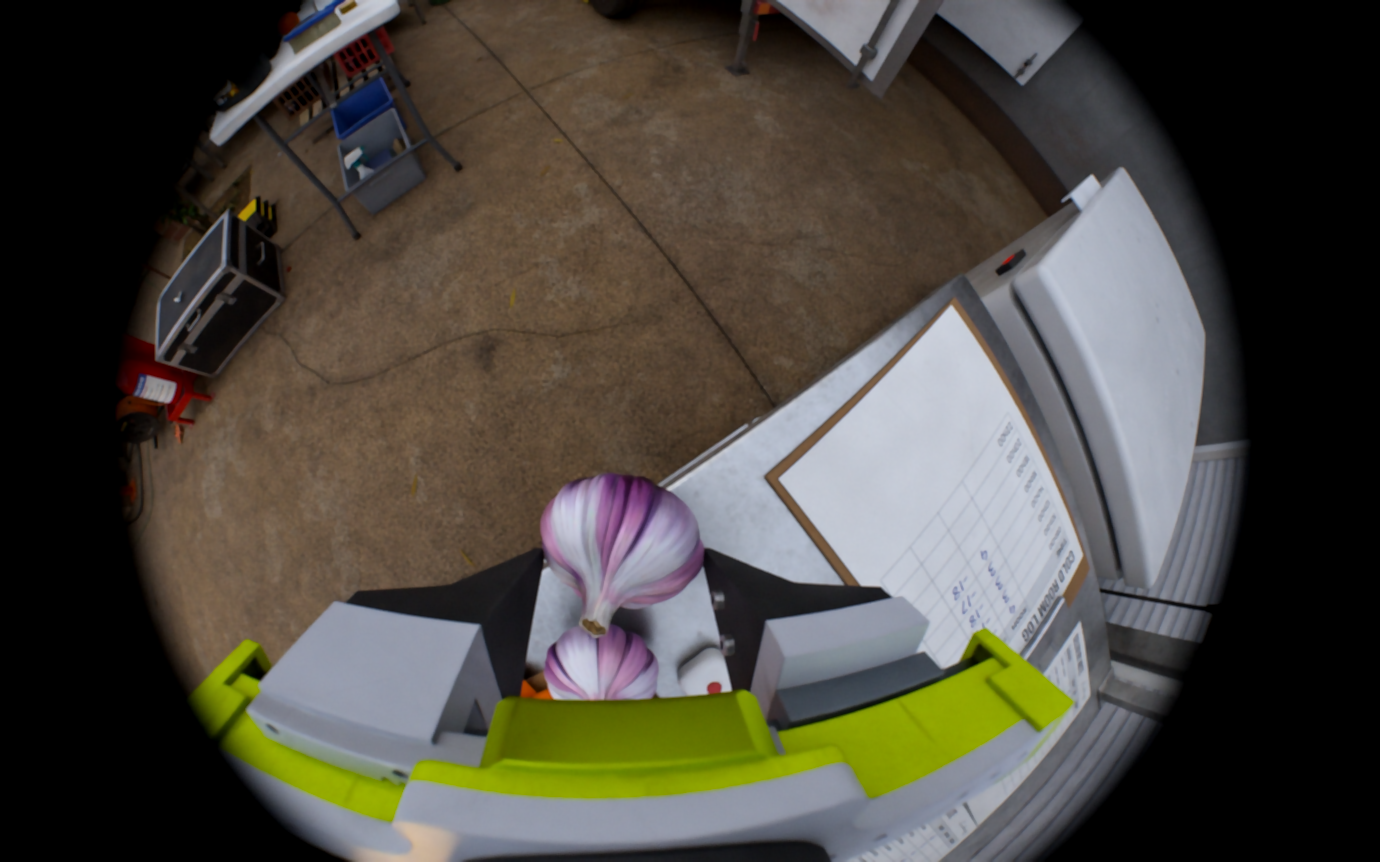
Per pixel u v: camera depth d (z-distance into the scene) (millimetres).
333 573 891
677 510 114
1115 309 296
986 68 1198
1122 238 336
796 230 1216
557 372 1064
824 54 1455
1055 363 323
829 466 218
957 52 1263
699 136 1246
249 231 806
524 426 1033
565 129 1198
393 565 927
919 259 1265
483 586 82
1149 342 305
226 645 740
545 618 193
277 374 951
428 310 1049
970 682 57
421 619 59
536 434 1033
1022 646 214
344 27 385
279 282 963
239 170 1031
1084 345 277
